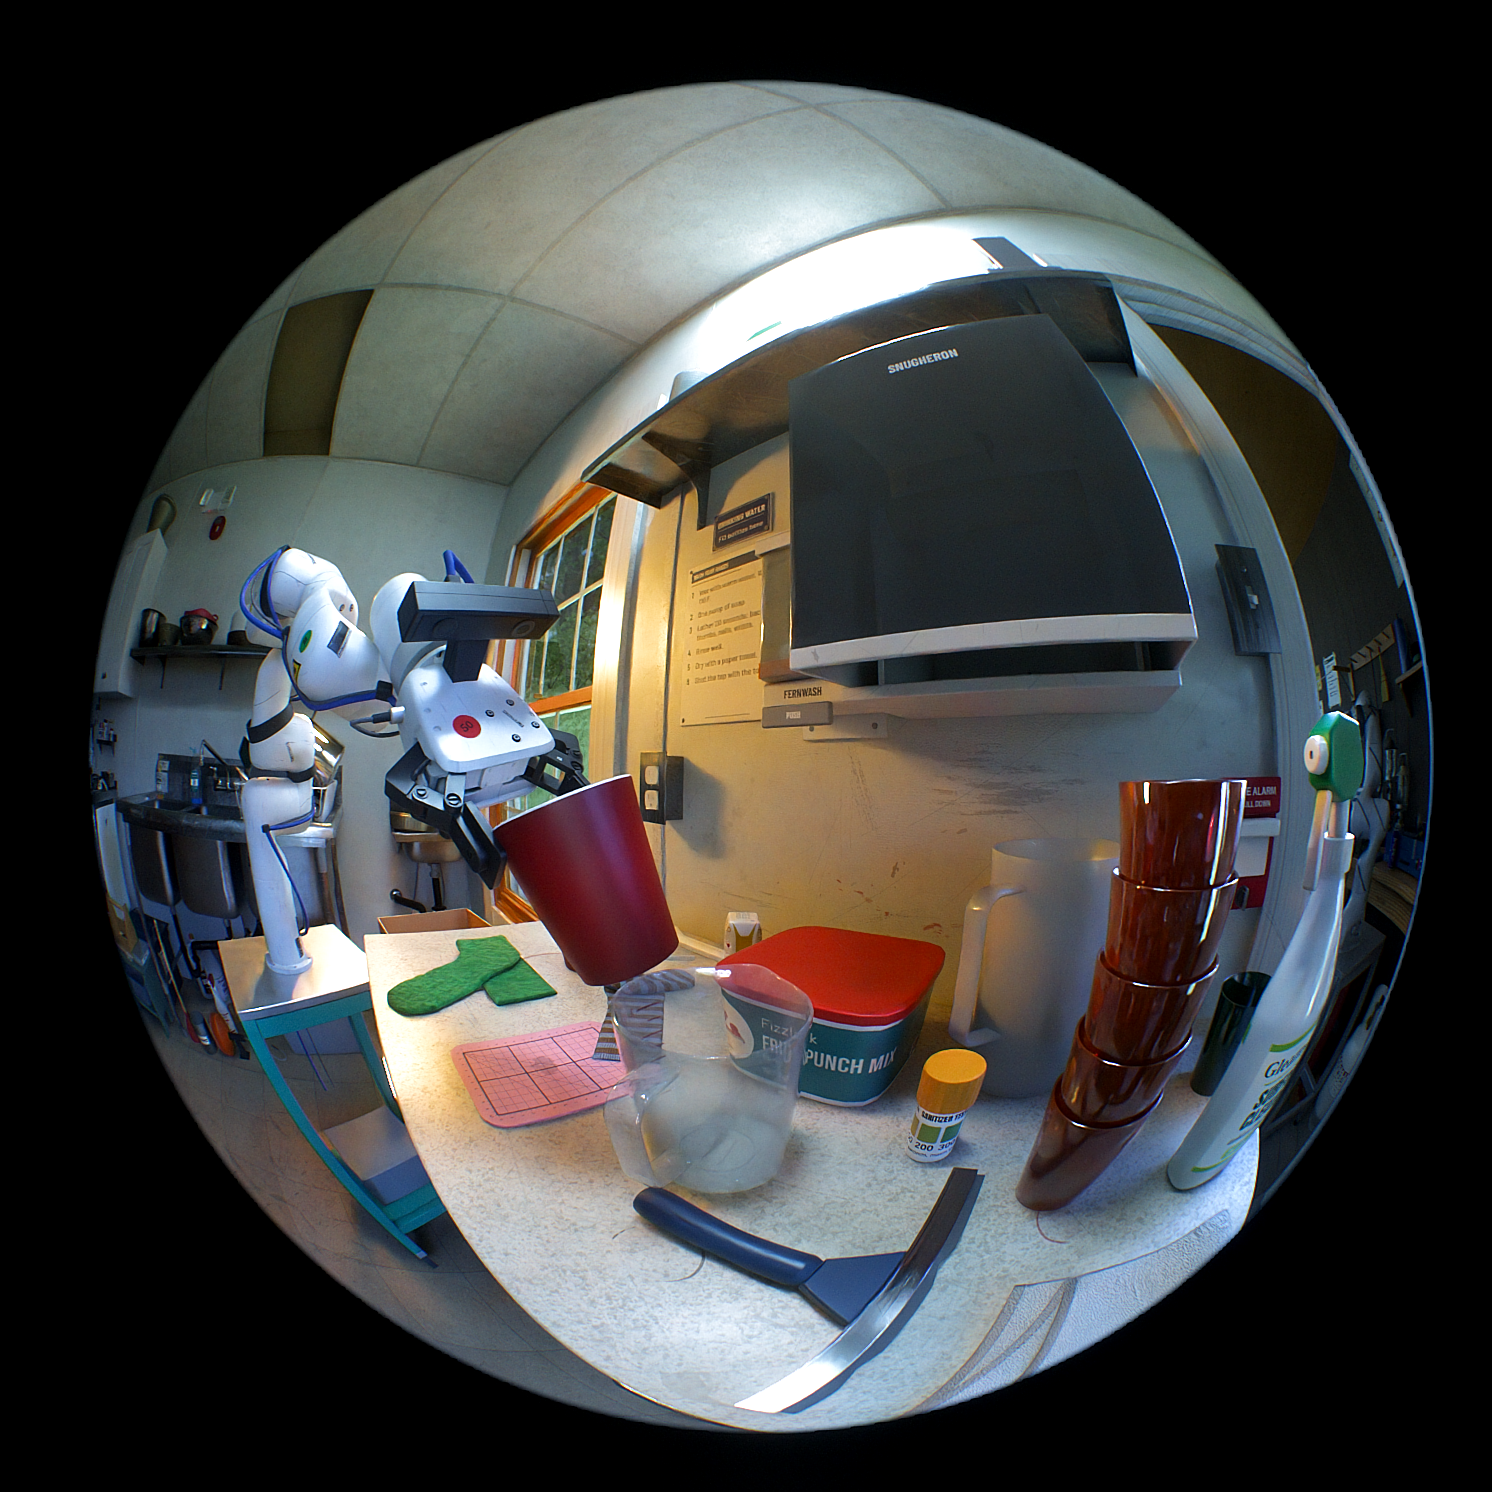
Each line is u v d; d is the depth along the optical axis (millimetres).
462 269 367
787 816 630
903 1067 340
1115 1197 82
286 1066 457
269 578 229
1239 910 230
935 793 497
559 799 208
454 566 242
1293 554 742
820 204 395
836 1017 285
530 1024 378
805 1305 78
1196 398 174
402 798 198
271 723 352
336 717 1307
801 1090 307
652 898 236
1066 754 399
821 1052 296
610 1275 90
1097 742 376
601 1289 75
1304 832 160
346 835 1335
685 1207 151
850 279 545
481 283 490
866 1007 290
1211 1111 68
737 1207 172
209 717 643
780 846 636
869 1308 63
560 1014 415
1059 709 376
